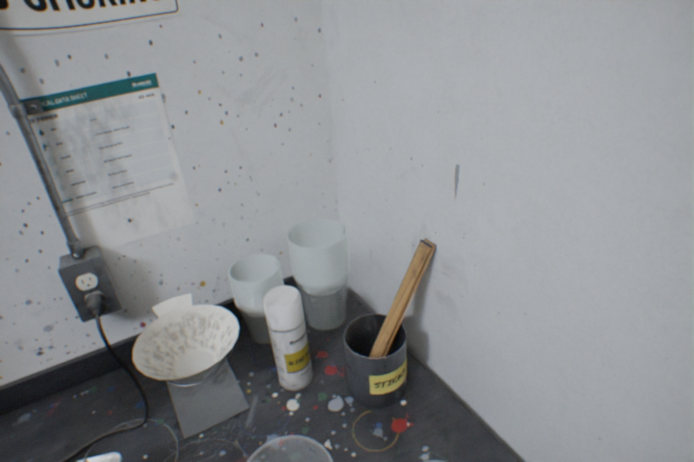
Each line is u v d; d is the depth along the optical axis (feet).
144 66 2.237
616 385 1.595
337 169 3.102
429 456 2.238
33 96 2.027
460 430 2.357
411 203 2.418
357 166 2.828
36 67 1.986
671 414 1.426
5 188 2.125
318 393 2.622
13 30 1.897
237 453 2.311
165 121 2.410
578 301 1.644
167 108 2.389
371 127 2.531
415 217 2.427
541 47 1.439
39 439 2.413
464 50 1.741
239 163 2.743
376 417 2.459
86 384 2.754
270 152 2.820
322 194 3.170
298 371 2.574
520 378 2.082
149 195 2.537
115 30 2.091
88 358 2.712
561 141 1.494
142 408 2.584
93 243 2.480
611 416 1.656
